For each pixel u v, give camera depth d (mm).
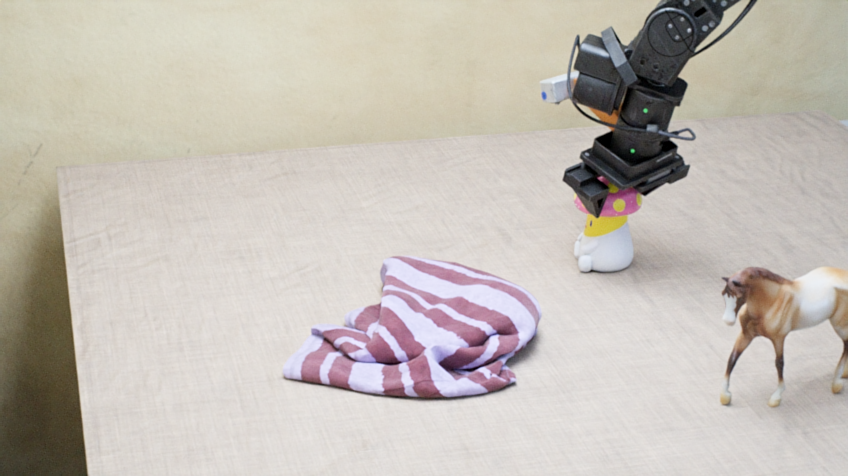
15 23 2339
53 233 2455
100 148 2426
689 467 1553
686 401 1679
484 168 2354
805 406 1668
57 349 2518
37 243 2455
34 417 2547
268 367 1755
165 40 2393
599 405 1671
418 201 2229
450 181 2303
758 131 2510
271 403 1678
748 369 1747
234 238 2104
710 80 2599
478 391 1685
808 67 2628
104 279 1980
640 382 1719
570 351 1789
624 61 1831
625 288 1950
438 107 2517
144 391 1704
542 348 1797
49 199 2436
